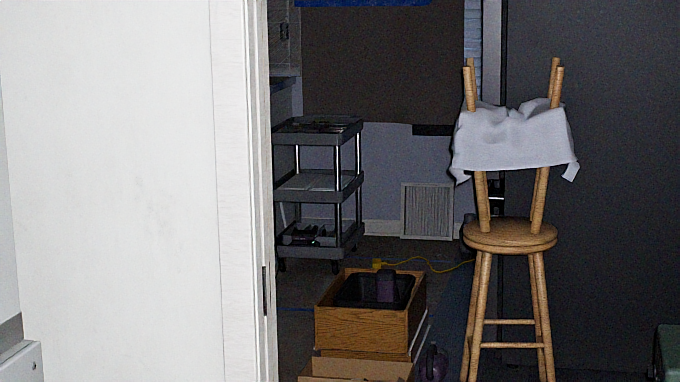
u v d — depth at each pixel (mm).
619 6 3808
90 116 2048
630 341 4056
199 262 2063
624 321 4045
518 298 4117
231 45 1939
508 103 3967
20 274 2156
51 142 2078
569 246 4030
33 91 2064
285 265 5549
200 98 1991
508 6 3893
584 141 3935
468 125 3575
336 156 5307
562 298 4079
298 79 6204
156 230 2069
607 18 3825
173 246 2068
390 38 6029
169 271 2081
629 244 3979
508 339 4161
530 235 3687
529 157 3591
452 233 6100
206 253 2055
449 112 6015
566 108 3924
